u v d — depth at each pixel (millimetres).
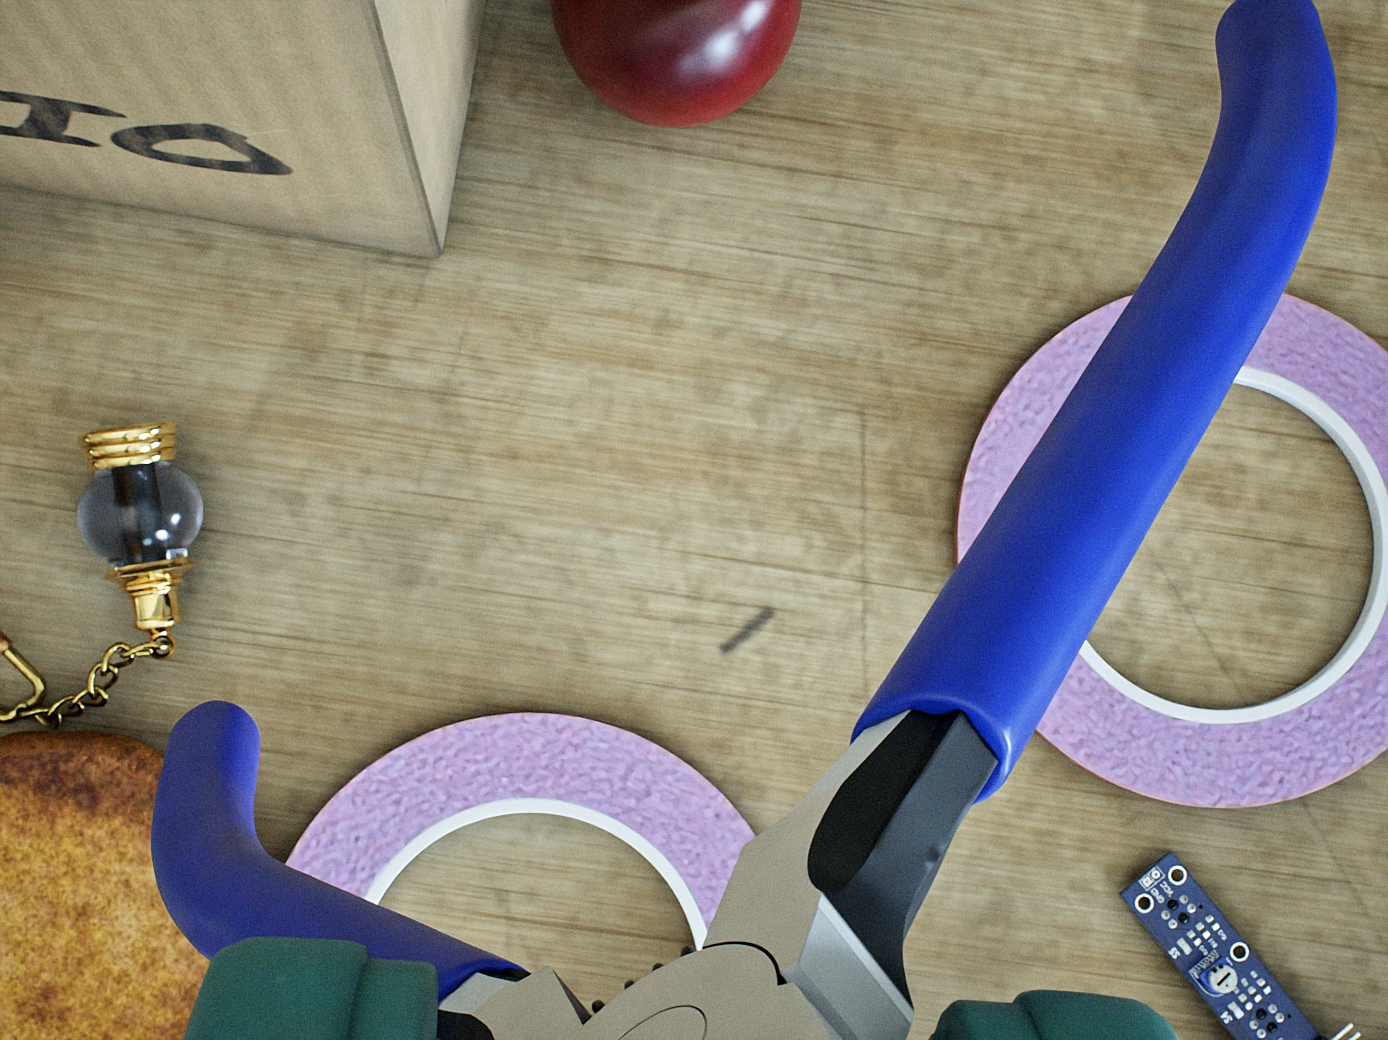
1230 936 516
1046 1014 105
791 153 535
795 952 107
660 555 524
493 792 511
